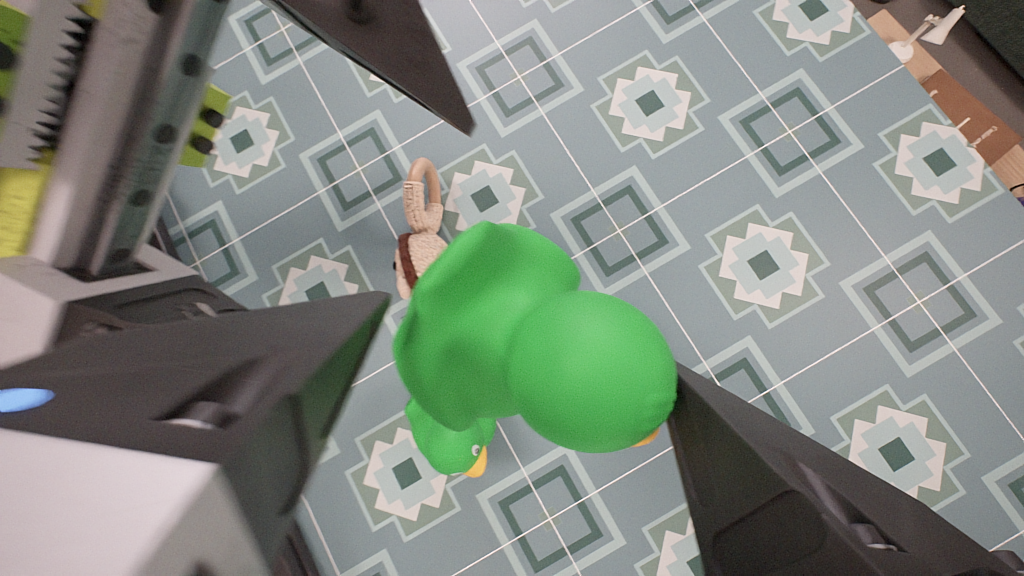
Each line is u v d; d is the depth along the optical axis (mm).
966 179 332
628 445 84
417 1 84
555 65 372
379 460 334
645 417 78
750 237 338
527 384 88
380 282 355
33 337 87
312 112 383
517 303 113
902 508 63
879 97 346
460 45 381
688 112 356
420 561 322
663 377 80
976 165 333
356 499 332
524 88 371
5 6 67
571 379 80
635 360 78
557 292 127
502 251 112
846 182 338
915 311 321
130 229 101
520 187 358
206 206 377
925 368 315
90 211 95
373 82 382
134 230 103
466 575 318
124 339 52
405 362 112
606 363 78
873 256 329
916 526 59
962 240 326
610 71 367
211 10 88
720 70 360
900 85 346
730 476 73
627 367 78
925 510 64
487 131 367
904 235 329
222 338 58
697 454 85
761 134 349
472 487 326
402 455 334
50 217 90
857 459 309
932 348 316
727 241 339
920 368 315
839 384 317
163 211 380
